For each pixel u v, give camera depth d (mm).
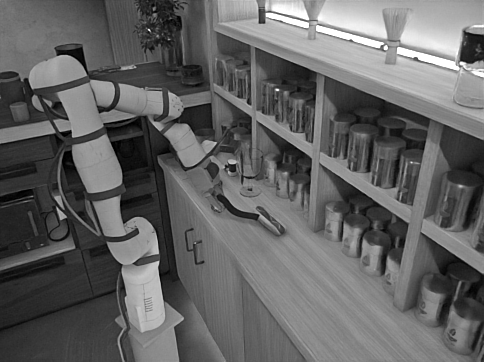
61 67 895
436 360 903
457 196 801
